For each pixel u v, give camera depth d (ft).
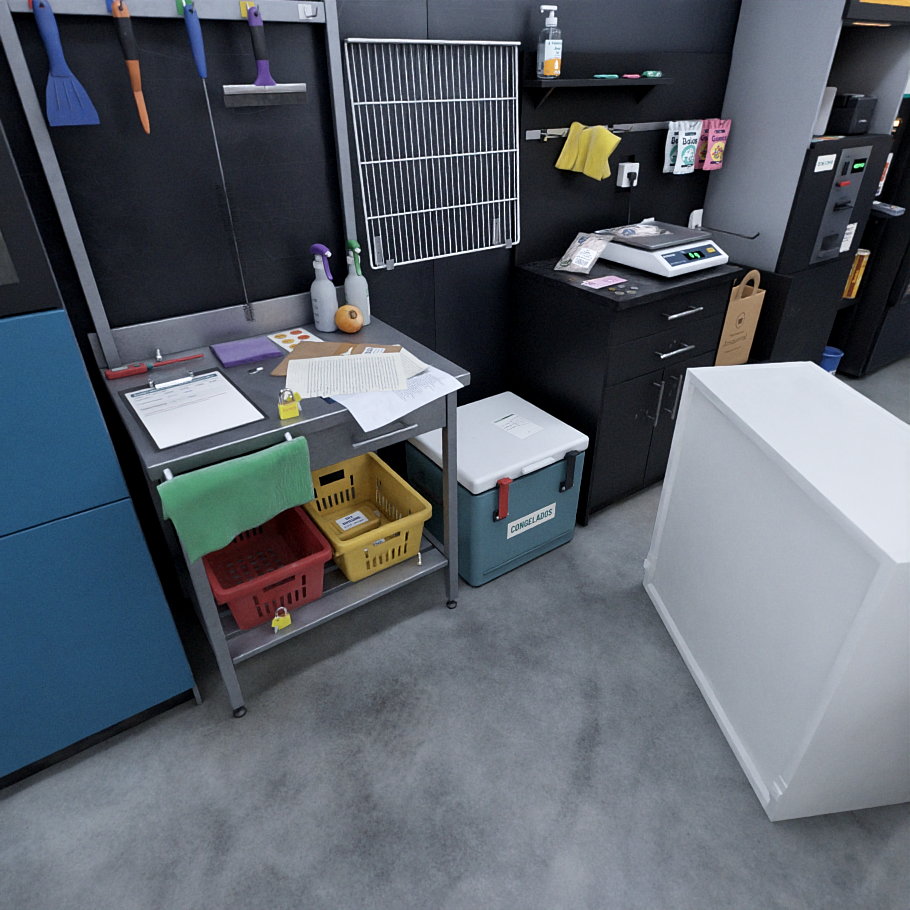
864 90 8.180
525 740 5.106
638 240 6.774
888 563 3.283
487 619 6.228
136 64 4.175
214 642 4.793
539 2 5.899
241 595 4.929
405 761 4.955
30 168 4.298
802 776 4.260
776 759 4.522
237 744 5.084
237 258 5.058
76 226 4.480
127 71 4.370
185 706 5.389
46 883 4.220
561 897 4.139
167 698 5.098
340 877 4.245
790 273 8.143
